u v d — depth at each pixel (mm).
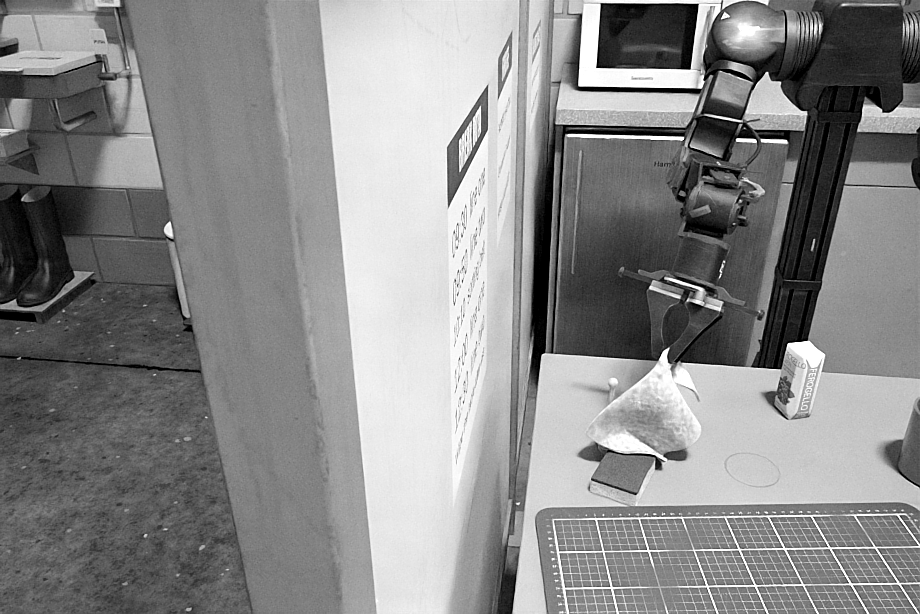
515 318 1559
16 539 1860
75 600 1693
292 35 254
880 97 1170
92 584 1733
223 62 245
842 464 962
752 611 760
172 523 1901
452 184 689
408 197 512
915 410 910
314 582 356
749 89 1103
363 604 398
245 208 269
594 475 916
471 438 963
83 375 2511
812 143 1178
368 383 436
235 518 344
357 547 379
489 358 1133
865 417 1048
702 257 892
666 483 935
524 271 1881
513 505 1799
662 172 1929
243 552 354
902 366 2122
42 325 2817
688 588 787
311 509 334
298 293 282
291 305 285
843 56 1088
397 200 480
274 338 294
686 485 932
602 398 1097
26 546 1839
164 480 2044
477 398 999
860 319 2075
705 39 1948
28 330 2785
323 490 328
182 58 247
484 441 1133
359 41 378
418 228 551
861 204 1930
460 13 680
